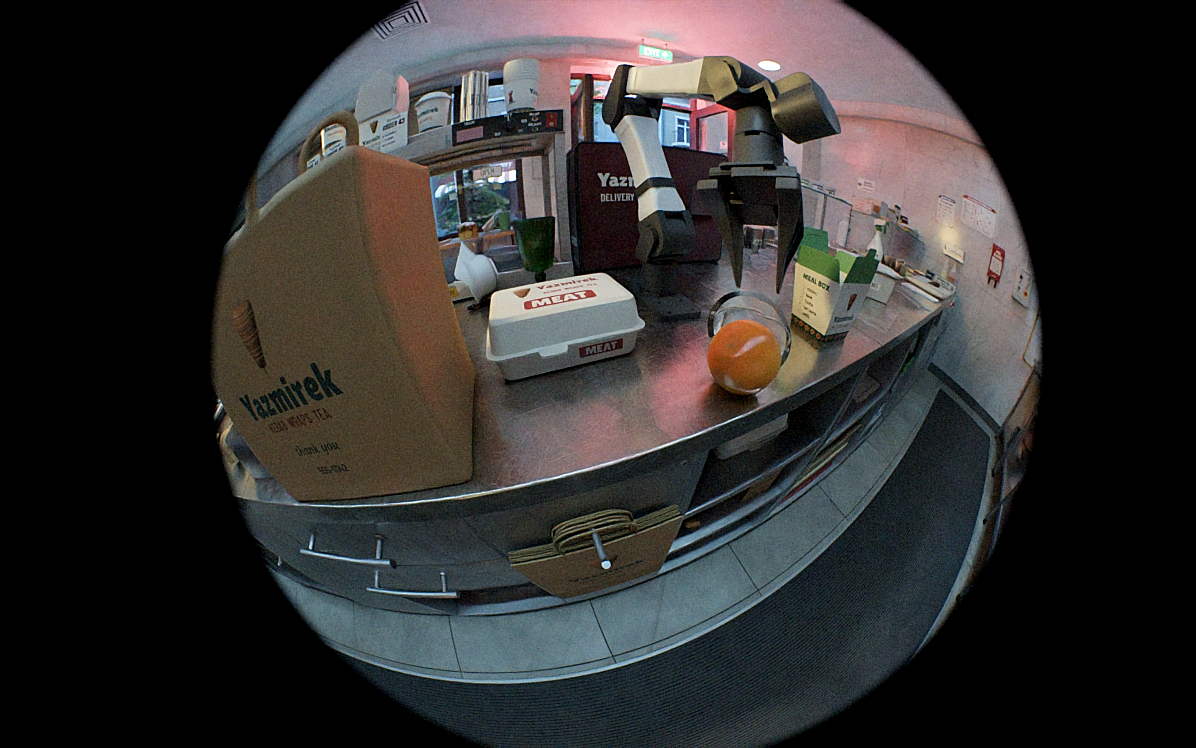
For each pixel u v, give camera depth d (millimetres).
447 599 491
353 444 125
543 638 554
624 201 556
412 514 166
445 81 1165
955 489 665
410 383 129
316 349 88
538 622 605
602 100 1947
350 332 98
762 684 343
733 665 442
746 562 783
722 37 1111
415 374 134
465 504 179
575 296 305
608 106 349
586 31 1147
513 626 575
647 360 329
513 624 582
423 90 1147
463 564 266
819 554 735
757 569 750
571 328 287
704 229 659
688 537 567
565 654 511
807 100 130
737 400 268
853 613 458
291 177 744
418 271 160
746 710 261
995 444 684
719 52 1396
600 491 251
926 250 1446
